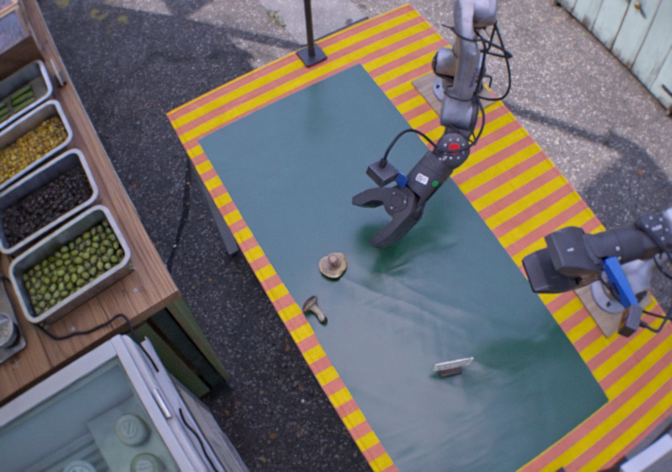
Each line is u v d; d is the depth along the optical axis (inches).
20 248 49.94
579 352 49.10
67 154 52.90
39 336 48.56
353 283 52.36
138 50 105.60
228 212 55.53
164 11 109.59
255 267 53.26
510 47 103.14
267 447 77.01
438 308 51.20
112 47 106.40
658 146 94.17
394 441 46.81
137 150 96.36
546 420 46.86
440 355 49.54
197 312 84.88
